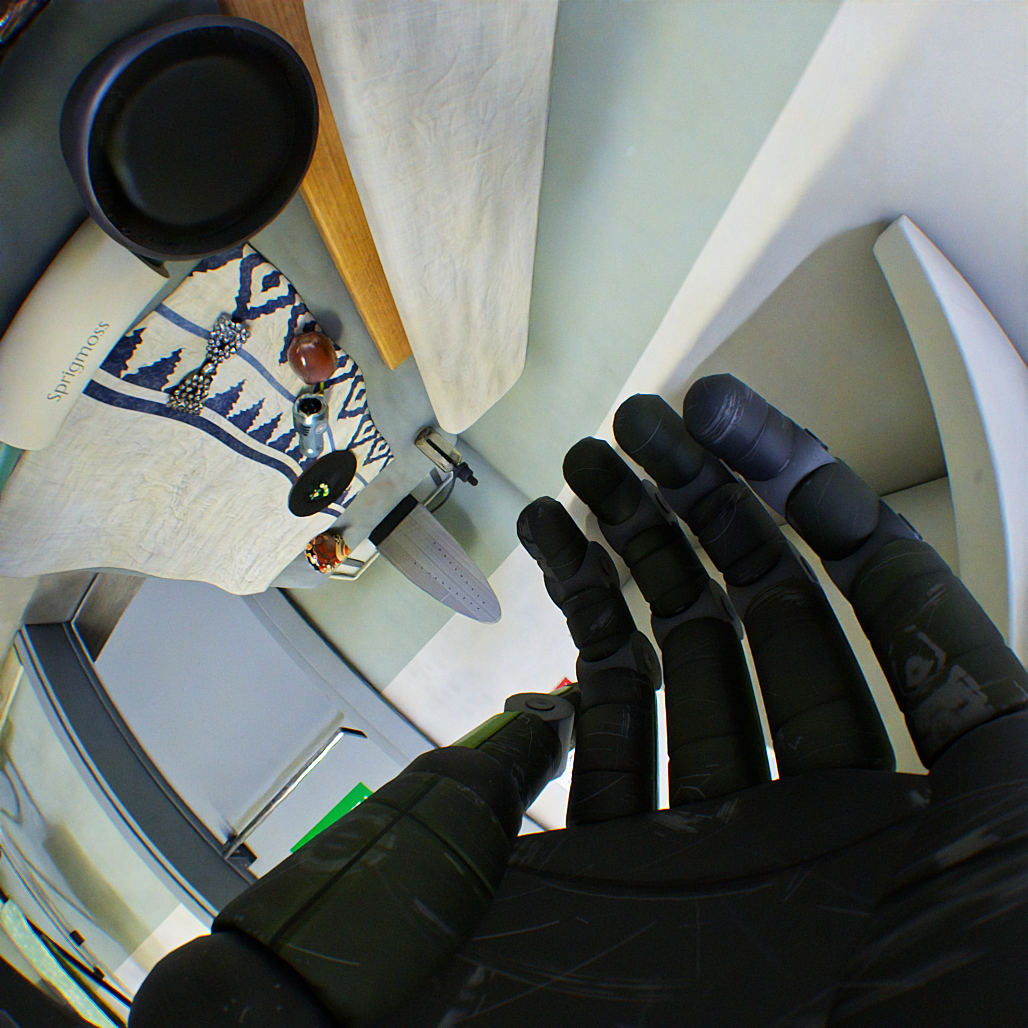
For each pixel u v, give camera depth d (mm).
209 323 177
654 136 129
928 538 133
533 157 147
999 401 66
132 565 233
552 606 843
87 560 186
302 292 221
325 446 381
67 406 100
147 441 188
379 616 812
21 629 673
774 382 203
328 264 219
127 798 659
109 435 159
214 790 853
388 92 76
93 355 97
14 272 61
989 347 71
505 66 90
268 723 920
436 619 821
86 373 100
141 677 893
